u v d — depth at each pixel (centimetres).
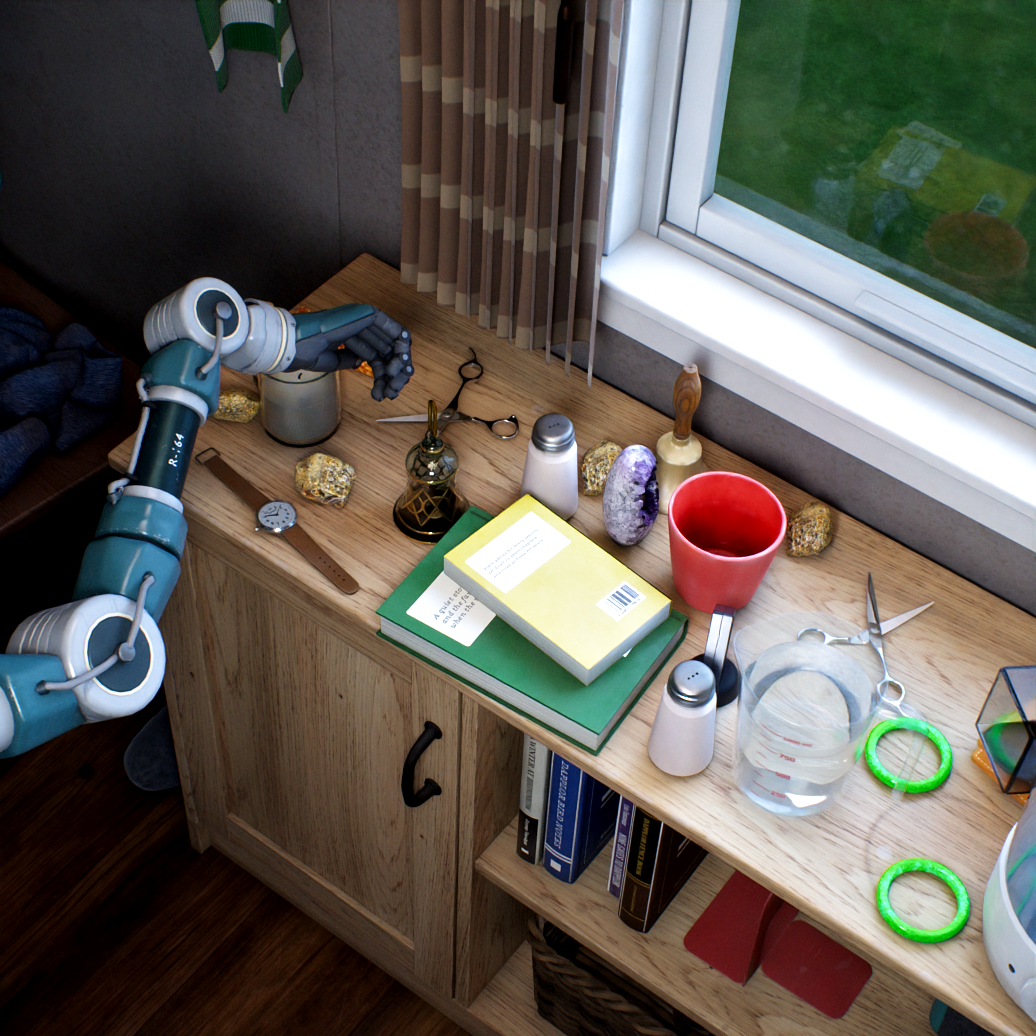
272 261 219.5
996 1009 148.2
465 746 177.5
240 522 178.4
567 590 167.1
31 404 218.5
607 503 174.3
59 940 228.3
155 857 236.5
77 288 251.8
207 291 159.5
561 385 192.6
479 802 184.6
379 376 177.5
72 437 218.2
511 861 192.1
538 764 178.7
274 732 203.3
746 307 179.3
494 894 203.0
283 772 208.2
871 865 156.4
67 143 231.7
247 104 204.4
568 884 190.6
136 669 145.3
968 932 152.6
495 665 164.2
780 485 184.6
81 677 140.8
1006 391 170.9
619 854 184.2
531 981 217.9
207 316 158.7
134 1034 220.6
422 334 196.8
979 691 168.9
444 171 175.7
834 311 177.2
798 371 173.7
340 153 199.5
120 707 143.9
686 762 159.5
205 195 219.9
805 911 154.8
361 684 183.9
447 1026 223.0
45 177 239.8
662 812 159.4
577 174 165.2
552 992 207.9
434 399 190.5
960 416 170.7
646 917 185.0
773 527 170.8
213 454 184.1
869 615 173.5
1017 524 169.2
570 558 169.6
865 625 173.4
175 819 240.3
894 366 174.8
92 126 225.9
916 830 158.9
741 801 160.0
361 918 217.4
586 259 177.9
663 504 181.1
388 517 179.7
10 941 227.9
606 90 158.0
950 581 177.4
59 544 269.7
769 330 177.3
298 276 218.1
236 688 202.5
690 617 173.1
